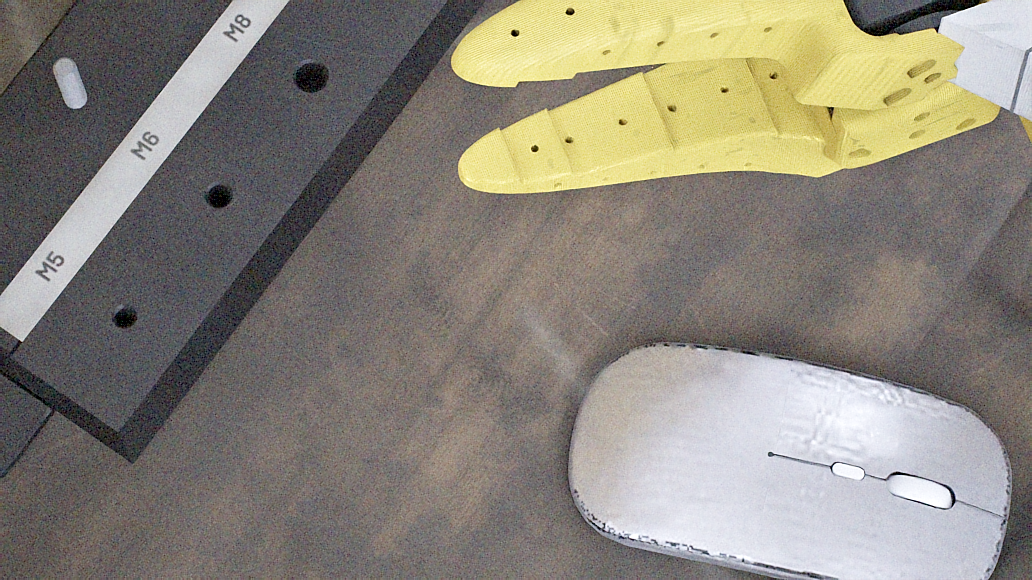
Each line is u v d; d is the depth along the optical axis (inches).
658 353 30.83
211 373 31.31
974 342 31.41
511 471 30.99
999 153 32.06
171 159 30.70
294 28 31.15
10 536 30.78
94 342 30.10
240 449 31.06
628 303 31.54
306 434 31.11
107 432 30.26
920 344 31.40
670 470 30.19
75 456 31.04
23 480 30.96
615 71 32.35
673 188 31.94
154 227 30.48
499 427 31.13
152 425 30.79
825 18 20.59
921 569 29.92
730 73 22.52
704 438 30.21
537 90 32.28
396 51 31.07
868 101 21.09
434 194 31.92
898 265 31.67
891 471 30.03
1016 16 20.50
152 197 30.58
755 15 20.51
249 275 30.70
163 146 30.73
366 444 31.08
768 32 20.72
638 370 30.79
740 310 31.52
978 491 30.22
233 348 31.40
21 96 30.91
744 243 31.75
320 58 31.04
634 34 20.24
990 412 31.18
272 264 31.24
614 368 30.93
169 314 30.19
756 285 31.60
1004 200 31.89
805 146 22.54
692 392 30.45
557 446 31.07
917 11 20.86
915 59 20.64
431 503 30.88
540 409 31.19
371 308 31.53
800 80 20.94
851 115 21.71
